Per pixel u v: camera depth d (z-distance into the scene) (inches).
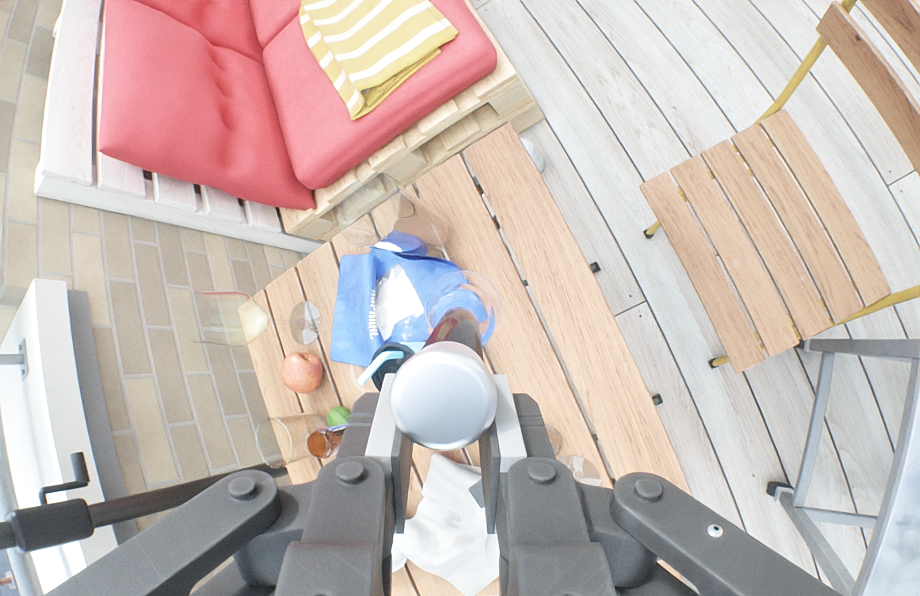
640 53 46.74
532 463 3.14
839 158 37.32
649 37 46.30
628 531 2.76
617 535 2.78
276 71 48.29
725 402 41.65
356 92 41.33
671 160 45.11
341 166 45.77
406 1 39.49
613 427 20.22
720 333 26.85
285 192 46.96
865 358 35.68
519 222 22.73
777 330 25.28
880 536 16.79
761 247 25.94
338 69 42.84
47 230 29.15
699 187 27.79
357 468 3.06
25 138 29.15
